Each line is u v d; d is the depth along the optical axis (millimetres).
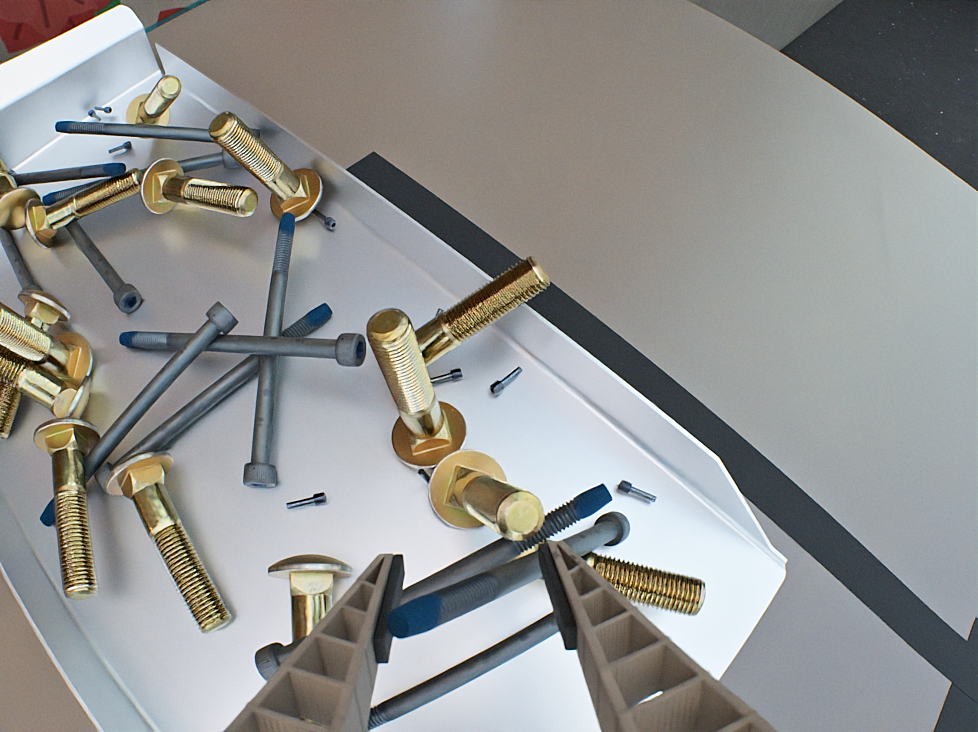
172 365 164
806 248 224
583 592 100
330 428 176
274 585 154
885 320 210
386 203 188
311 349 165
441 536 163
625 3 309
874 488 176
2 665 134
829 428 186
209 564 155
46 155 230
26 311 171
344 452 173
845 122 273
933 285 222
